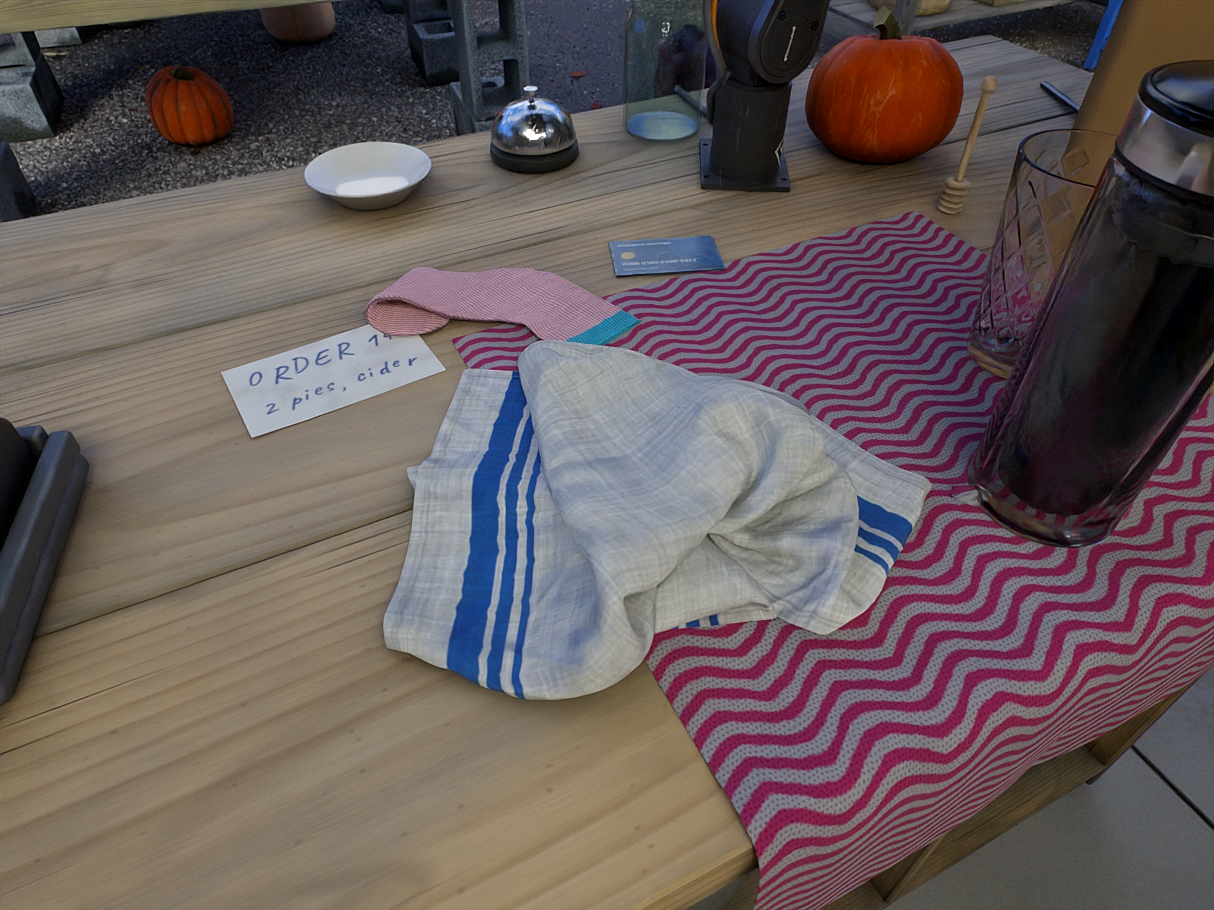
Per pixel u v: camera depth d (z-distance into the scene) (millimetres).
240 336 556
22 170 2831
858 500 442
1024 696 360
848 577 403
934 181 731
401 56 3695
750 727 348
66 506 422
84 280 608
